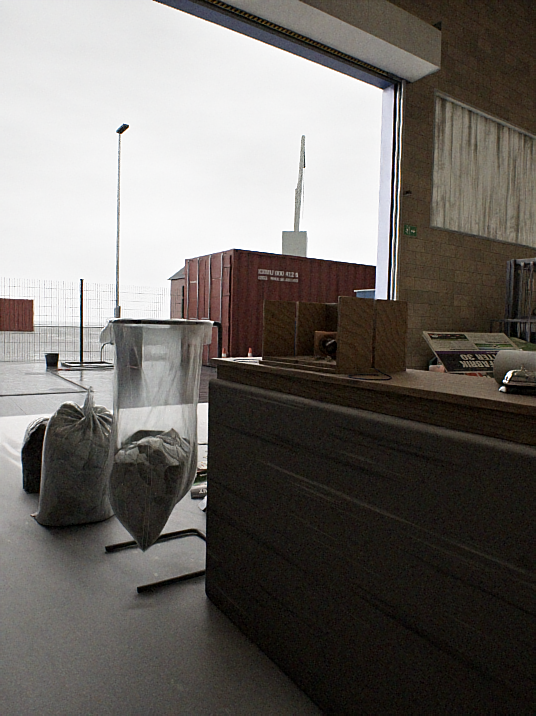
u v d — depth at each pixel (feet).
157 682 4.526
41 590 6.025
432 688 3.263
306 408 4.346
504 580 2.845
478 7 27.528
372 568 3.713
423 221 26.033
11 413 17.324
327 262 39.762
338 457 4.013
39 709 4.139
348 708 3.938
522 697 2.751
